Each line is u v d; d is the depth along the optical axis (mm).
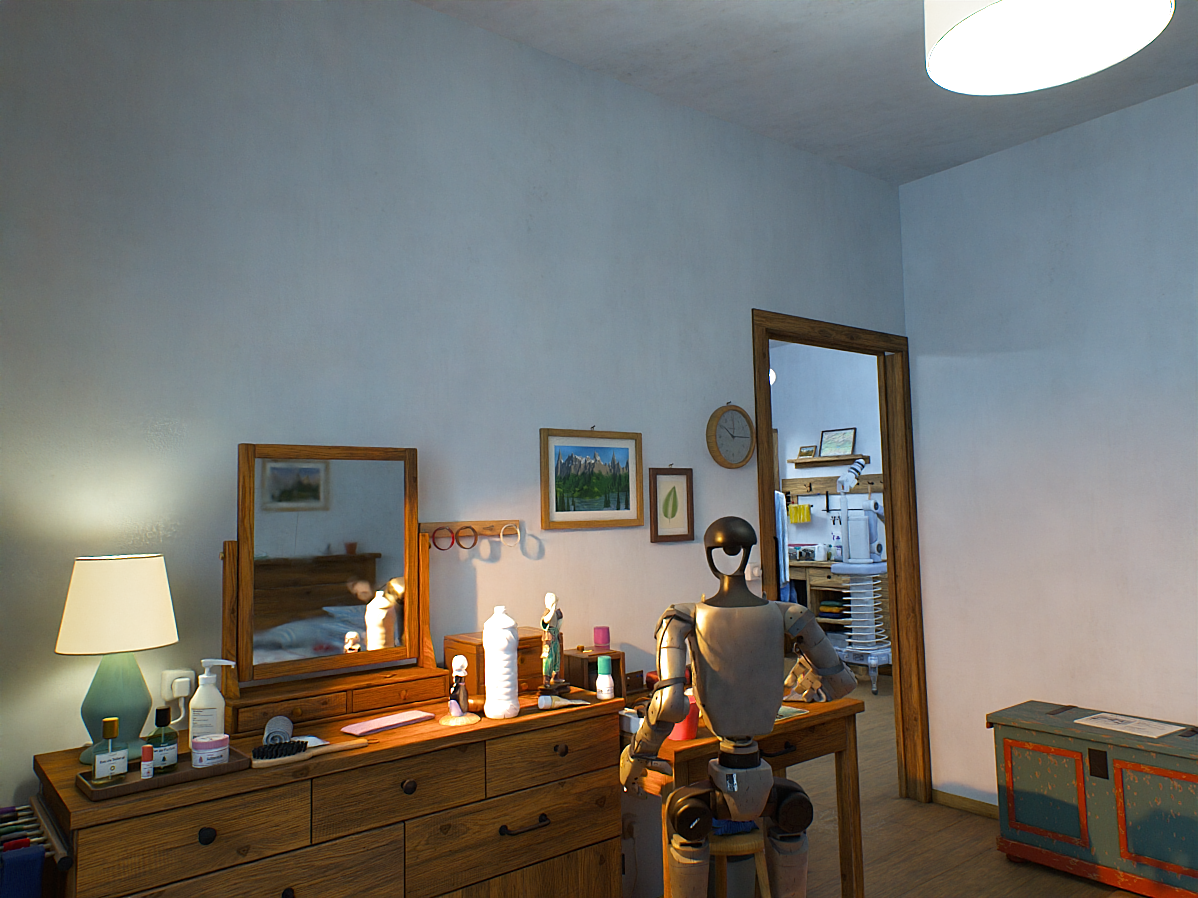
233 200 2231
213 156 2209
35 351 1939
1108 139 3482
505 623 2086
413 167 2562
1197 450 3213
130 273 2070
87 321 2006
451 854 1930
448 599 2527
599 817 2191
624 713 2340
